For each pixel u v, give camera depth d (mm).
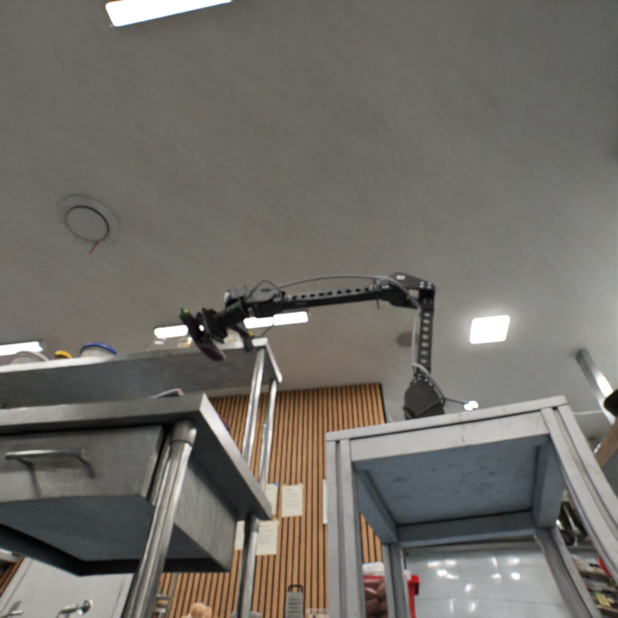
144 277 2772
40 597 2799
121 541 954
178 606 2586
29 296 2910
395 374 3474
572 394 3636
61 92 1965
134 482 742
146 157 2192
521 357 3288
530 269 2672
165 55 1853
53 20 1772
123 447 799
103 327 3122
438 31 1771
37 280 2805
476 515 897
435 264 2656
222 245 2578
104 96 1977
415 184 2274
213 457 929
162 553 652
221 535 1018
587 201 2323
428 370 961
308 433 3329
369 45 1816
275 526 2847
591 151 2122
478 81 1907
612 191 2276
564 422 578
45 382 1555
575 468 531
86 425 843
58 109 2020
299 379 3549
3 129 2093
